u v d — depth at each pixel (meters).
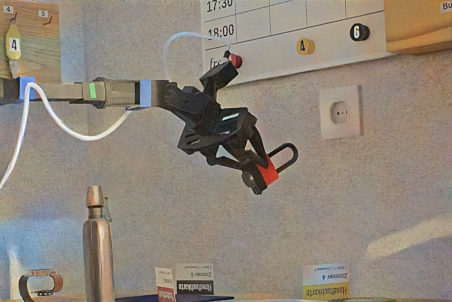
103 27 2.160
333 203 1.697
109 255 1.489
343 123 1.669
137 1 2.078
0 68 2.049
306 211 1.740
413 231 1.581
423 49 1.519
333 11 1.687
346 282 1.582
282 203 1.781
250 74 1.824
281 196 1.783
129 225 2.089
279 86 1.789
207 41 1.907
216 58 1.889
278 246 1.786
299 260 1.750
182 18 1.978
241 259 1.852
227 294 1.785
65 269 2.133
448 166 1.536
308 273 1.546
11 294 2.044
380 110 1.629
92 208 1.500
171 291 1.556
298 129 1.756
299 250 1.751
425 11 1.480
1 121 2.059
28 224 2.082
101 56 2.164
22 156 2.085
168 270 1.560
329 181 1.704
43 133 2.122
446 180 1.538
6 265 2.042
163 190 2.013
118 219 2.115
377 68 1.635
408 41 1.501
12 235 2.056
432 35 1.471
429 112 1.562
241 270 1.852
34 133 2.108
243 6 1.839
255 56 1.816
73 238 2.152
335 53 1.682
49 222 2.116
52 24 2.139
